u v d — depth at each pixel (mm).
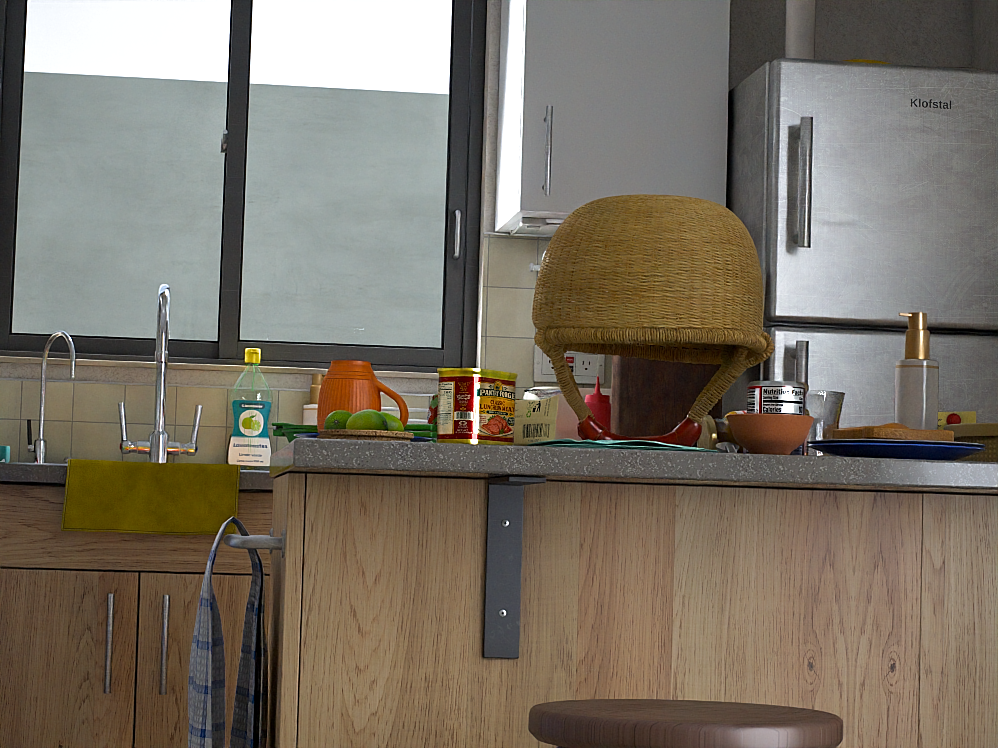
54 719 3909
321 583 2556
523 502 2594
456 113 4731
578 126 4352
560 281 2731
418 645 2567
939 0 4826
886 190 4105
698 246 2694
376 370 4663
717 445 2666
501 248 4652
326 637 2553
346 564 2562
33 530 3925
